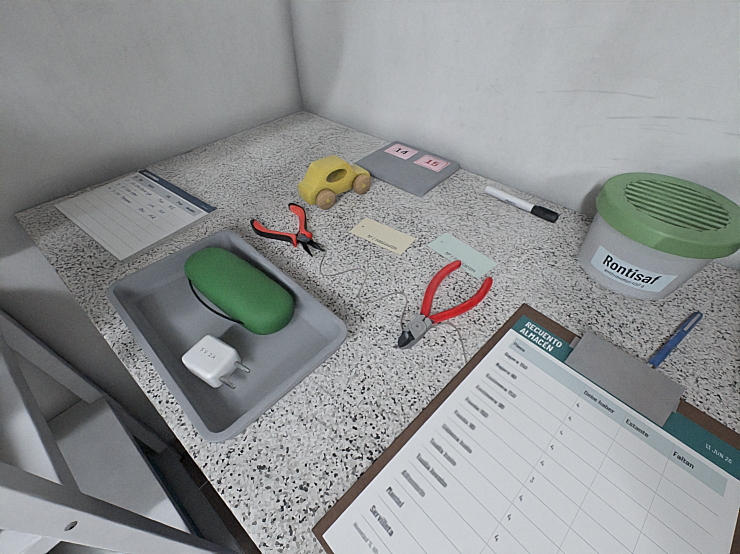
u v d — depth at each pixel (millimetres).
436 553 239
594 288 425
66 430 708
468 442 291
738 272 448
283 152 677
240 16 637
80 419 724
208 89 654
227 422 300
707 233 339
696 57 374
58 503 304
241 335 365
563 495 264
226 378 325
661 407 308
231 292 355
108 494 629
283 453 287
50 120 506
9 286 563
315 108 811
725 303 410
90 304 398
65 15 468
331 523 251
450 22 516
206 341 331
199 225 507
